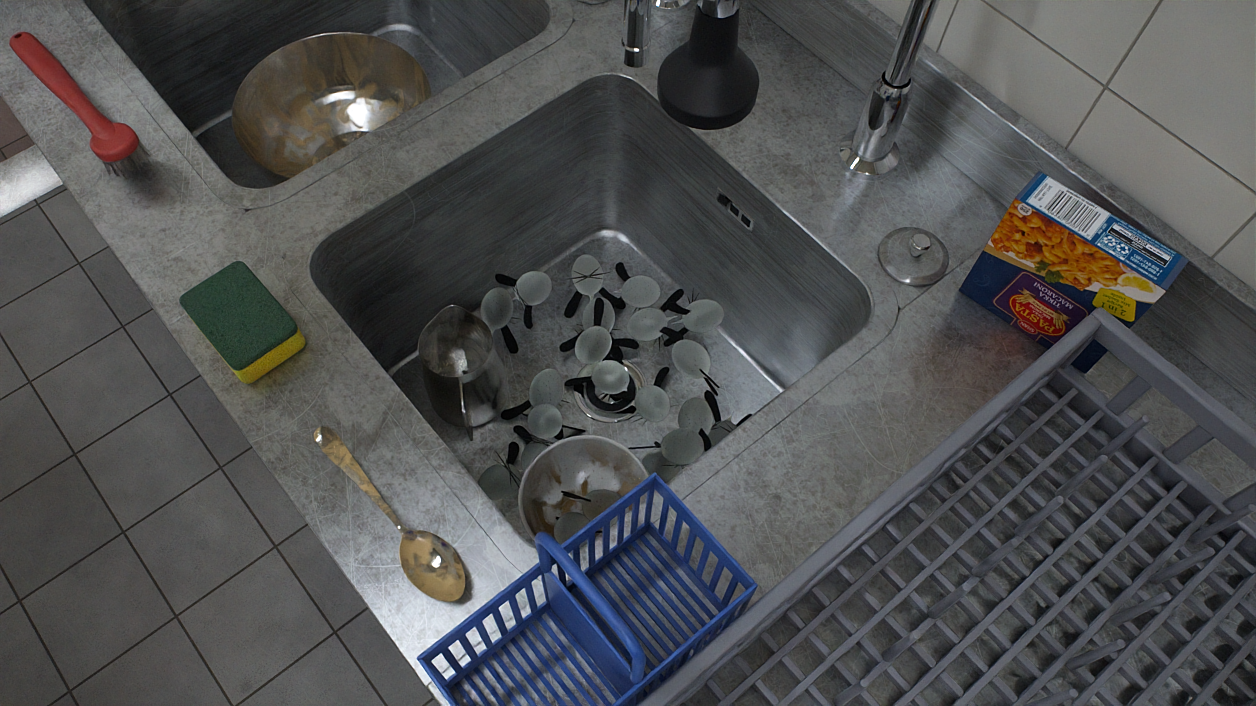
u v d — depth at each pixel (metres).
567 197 1.079
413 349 1.090
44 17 0.989
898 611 0.714
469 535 0.740
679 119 0.612
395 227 0.919
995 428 0.767
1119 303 0.726
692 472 0.762
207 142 1.233
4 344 1.852
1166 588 0.723
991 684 0.679
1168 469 0.747
